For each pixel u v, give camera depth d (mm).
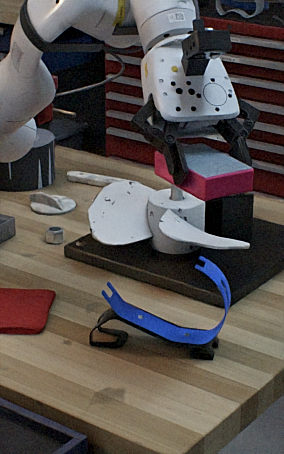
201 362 1288
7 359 1291
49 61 3677
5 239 1637
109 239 1499
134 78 3518
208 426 1156
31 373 1260
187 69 1163
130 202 1557
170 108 1149
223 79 1189
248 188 1147
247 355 1305
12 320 1366
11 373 1260
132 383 1240
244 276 1476
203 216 1525
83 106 4371
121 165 1981
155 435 1139
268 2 3321
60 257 1581
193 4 1217
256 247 1572
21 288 1479
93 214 1542
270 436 2699
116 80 3536
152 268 1499
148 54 1184
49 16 1229
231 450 2640
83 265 1554
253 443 2669
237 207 1556
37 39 1238
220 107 1171
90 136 4401
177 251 1518
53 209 1742
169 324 1331
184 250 1519
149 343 1332
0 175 1834
